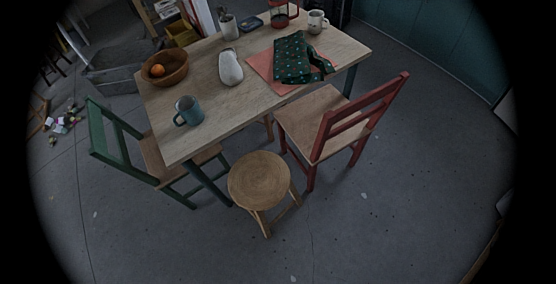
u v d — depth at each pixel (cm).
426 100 167.2
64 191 157.1
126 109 198.8
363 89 179.9
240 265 119.6
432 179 133.0
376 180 137.5
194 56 105.9
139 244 130.5
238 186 97.9
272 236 126.5
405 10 178.7
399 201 128.6
